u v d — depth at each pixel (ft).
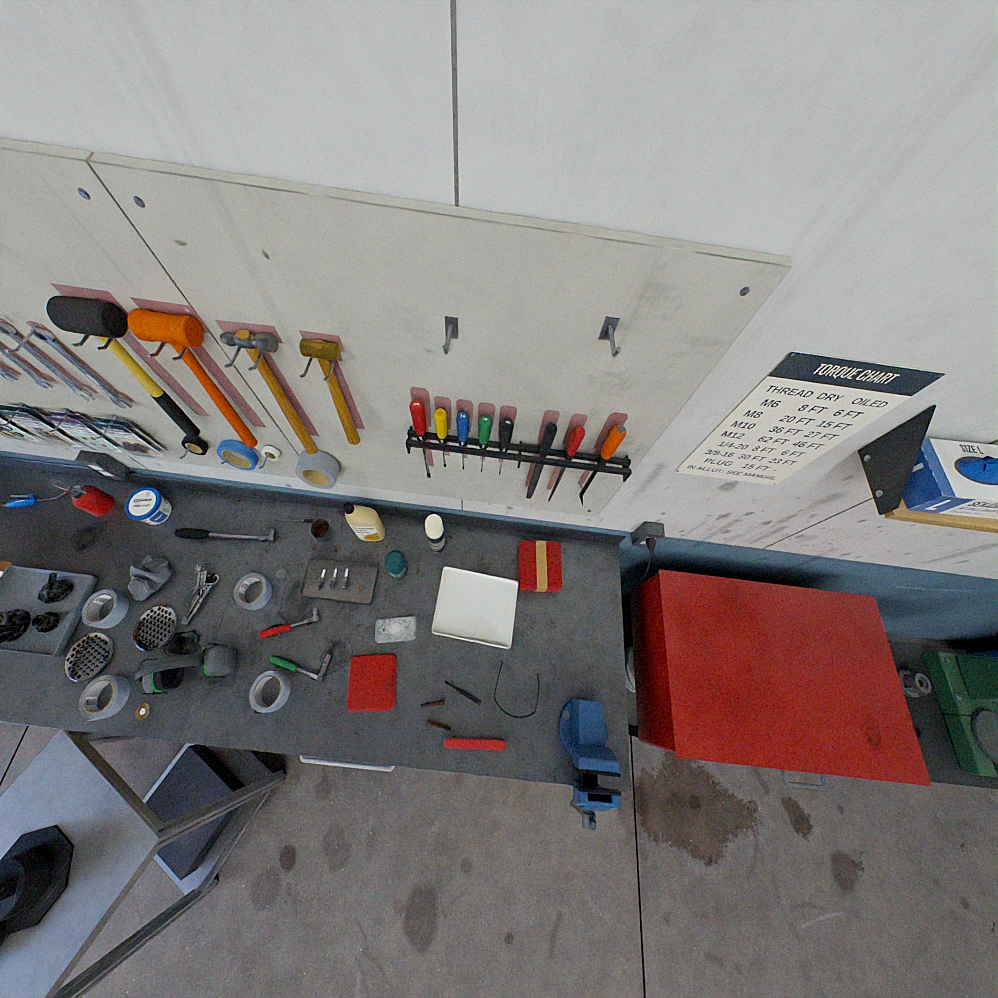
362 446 3.324
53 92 1.456
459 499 4.276
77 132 1.563
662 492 3.671
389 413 2.868
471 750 3.890
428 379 2.503
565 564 4.709
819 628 4.559
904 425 2.513
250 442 3.059
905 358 2.098
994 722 4.574
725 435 2.809
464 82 1.317
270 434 3.305
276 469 3.888
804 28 1.140
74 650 3.962
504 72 1.285
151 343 2.472
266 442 3.432
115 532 4.451
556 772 3.872
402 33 1.231
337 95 1.380
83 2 1.243
